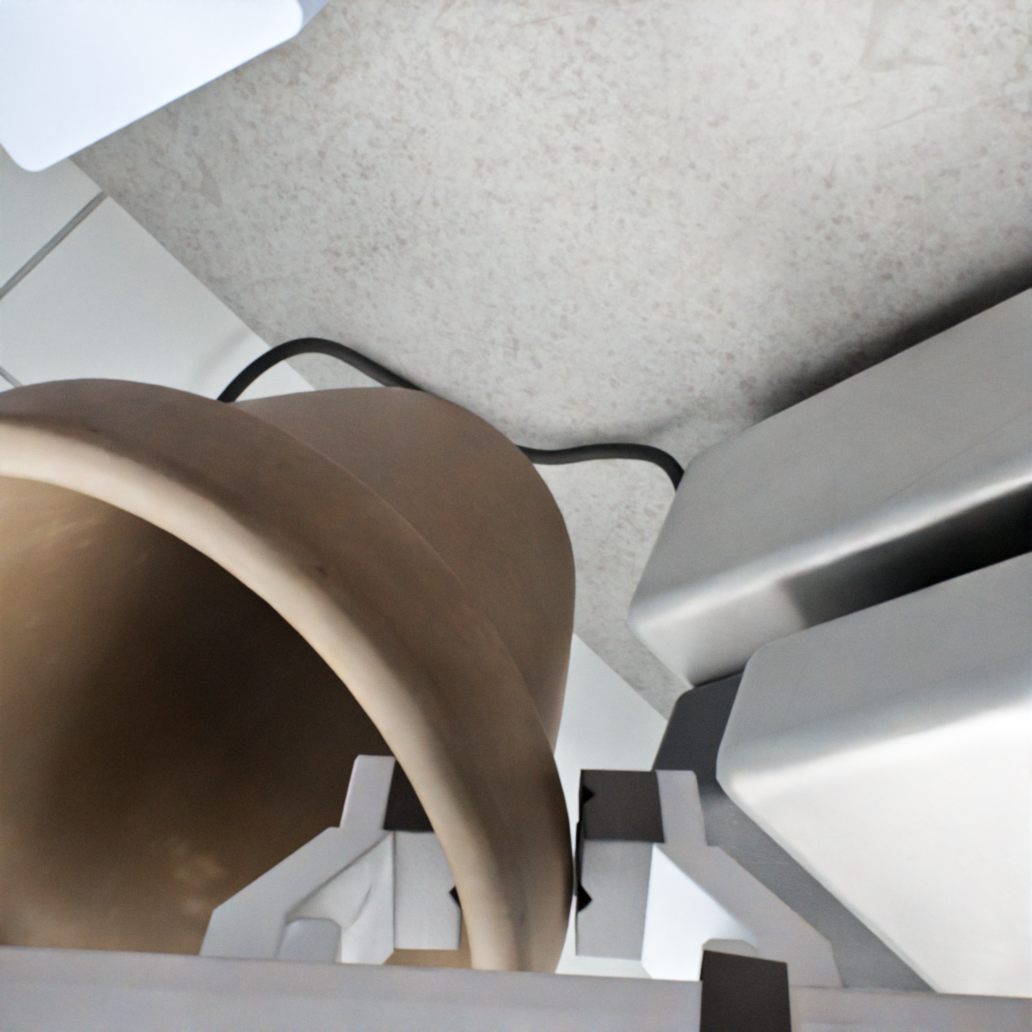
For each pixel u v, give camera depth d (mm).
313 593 137
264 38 358
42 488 186
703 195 417
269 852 228
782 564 374
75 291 487
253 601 252
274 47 436
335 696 254
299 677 254
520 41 403
